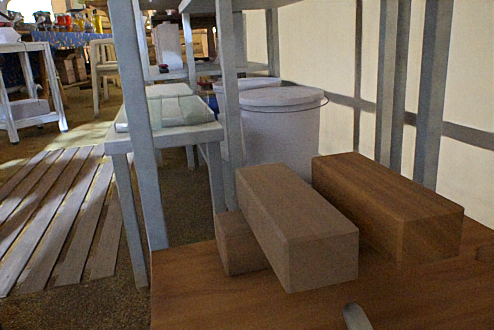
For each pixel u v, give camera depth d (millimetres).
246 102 1042
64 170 1905
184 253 649
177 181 1620
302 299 516
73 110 3779
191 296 538
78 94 5145
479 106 824
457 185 919
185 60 3865
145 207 642
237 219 606
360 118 1333
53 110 3874
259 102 1013
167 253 653
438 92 718
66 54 4340
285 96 1052
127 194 830
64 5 9360
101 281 959
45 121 2635
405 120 1082
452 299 495
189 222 1241
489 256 580
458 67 865
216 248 658
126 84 578
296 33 1781
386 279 544
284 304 508
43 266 1047
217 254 639
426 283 530
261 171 610
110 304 870
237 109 835
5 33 2431
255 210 516
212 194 881
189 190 1511
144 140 609
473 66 824
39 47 2541
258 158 1093
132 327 794
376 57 1186
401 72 986
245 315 493
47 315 849
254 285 552
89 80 4541
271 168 621
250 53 2671
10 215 1409
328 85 1528
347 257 422
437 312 475
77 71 4383
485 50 789
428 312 476
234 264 569
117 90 5289
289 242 399
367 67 1244
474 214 880
